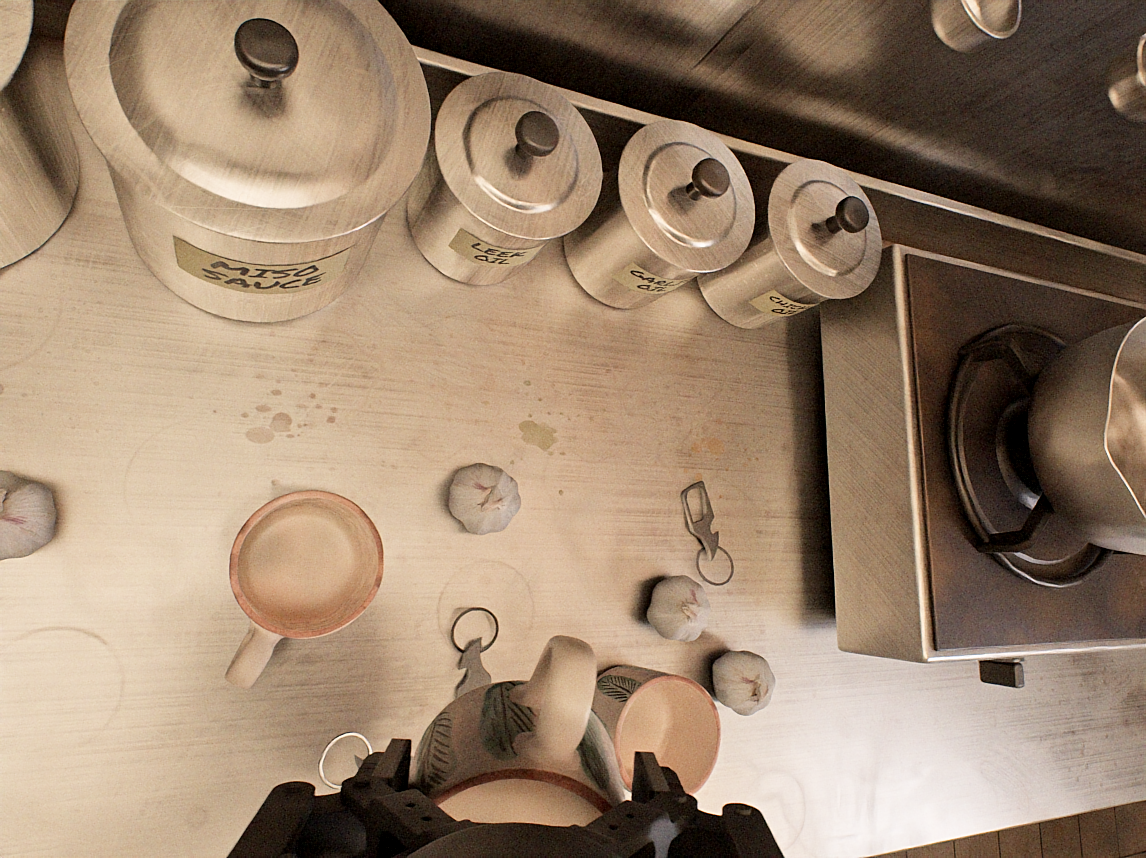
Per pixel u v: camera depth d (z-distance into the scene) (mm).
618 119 568
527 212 481
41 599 436
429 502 540
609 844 183
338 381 526
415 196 536
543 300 604
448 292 571
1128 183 726
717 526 640
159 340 483
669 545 617
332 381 524
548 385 594
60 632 437
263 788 468
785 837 620
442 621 530
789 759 633
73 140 462
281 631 422
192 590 469
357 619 507
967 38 329
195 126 352
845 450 650
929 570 575
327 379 523
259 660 417
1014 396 644
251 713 472
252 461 495
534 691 283
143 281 484
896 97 594
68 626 439
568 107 508
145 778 443
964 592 584
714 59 548
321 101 379
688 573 620
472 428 562
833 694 663
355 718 497
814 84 578
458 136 469
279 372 511
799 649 655
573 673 245
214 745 461
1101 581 656
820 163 600
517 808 306
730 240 548
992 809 721
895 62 552
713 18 508
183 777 451
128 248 484
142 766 444
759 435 674
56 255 466
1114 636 652
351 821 216
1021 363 591
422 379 552
